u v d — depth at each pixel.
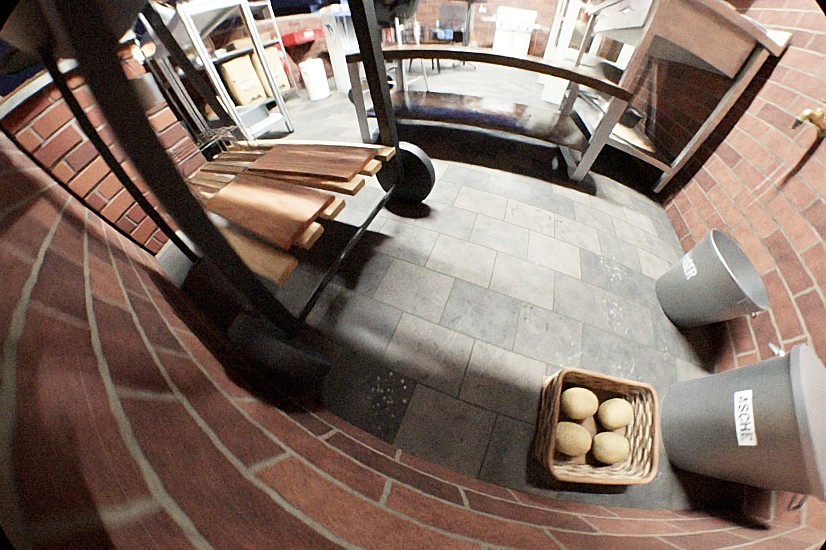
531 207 0.711
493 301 0.520
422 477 0.264
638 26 0.341
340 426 0.341
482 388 0.414
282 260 0.290
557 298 0.518
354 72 0.673
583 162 0.723
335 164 0.408
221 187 0.431
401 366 0.444
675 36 0.275
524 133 0.729
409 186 0.645
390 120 0.415
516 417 0.378
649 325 0.455
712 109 0.394
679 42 0.281
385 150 0.454
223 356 0.327
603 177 0.863
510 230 0.649
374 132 1.023
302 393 0.411
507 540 0.143
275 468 0.144
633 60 0.425
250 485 0.106
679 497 0.206
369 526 0.124
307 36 1.683
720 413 0.182
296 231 0.304
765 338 0.212
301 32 1.589
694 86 0.461
